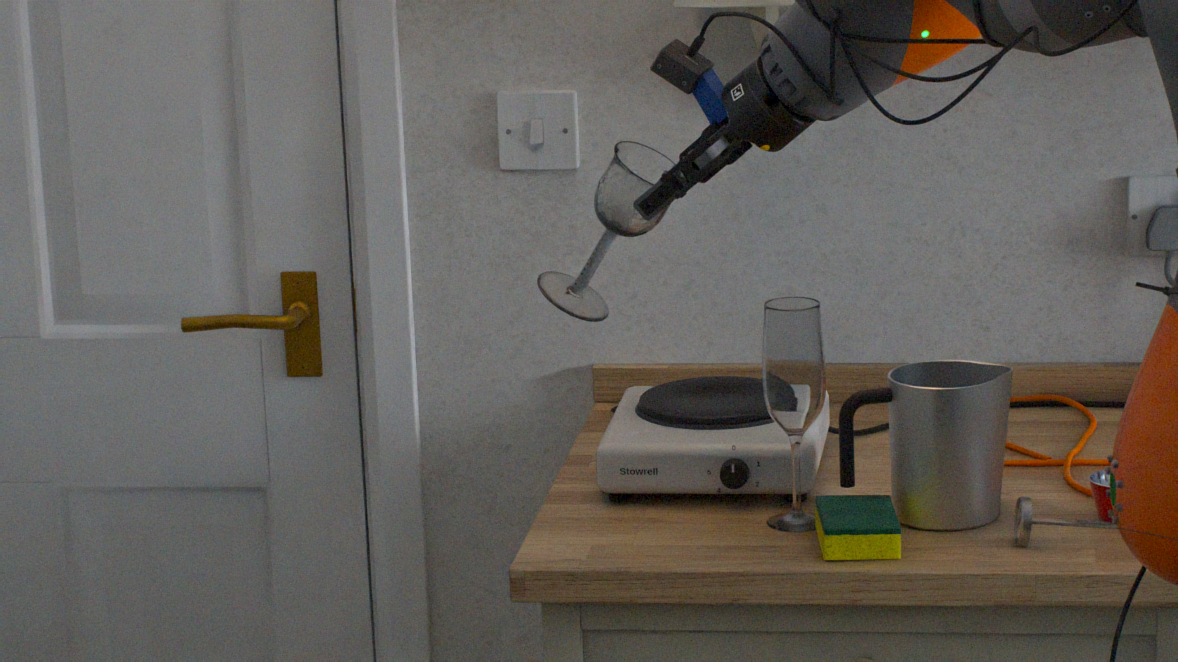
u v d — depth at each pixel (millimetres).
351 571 3582
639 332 3467
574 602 2933
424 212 3466
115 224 3522
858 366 3424
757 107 2753
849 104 2736
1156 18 2356
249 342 3532
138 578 3622
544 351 3486
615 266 3452
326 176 3473
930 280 3409
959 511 2980
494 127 3432
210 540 3599
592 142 3422
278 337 3526
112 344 3554
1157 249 3336
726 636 2971
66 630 3647
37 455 3599
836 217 3406
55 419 3585
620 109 3409
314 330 3511
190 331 3475
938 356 3428
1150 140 3341
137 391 3564
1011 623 2923
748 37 3371
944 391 2950
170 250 3521
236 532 3593
